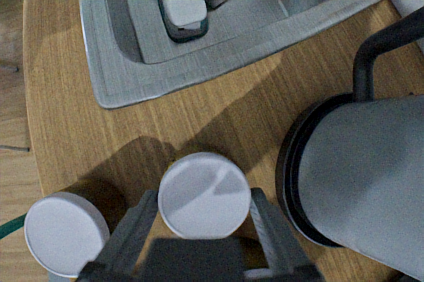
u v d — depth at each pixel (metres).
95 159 0.199
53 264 0.089
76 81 0.241
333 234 0.110
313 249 0.144
